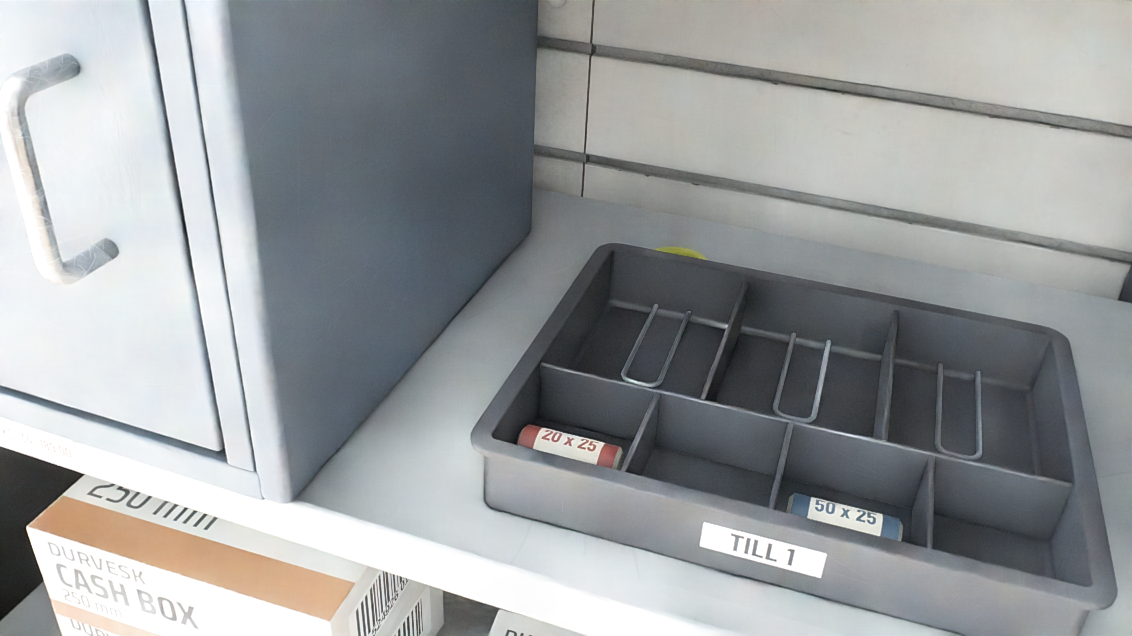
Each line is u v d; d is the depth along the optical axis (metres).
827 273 0.773
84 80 0.422
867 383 0.638
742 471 0.558
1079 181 0.748
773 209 0.847
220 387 0.490
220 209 0.431
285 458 0.505
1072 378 0.574
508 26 0.663
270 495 0.518
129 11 0.396
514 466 0.505
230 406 0.494
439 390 0.619
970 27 0.722
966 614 0.457
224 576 0.727
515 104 0.707
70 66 0.415
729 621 0.469
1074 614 0.437
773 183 0.836
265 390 0.480
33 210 0.415
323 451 0.542
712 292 0.681
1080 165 0.743
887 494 0.536
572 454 0.533
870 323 0.653
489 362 0.648
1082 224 0.763
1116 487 0.565
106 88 0.420
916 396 0.628
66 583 0.782
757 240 0.817
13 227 0.485
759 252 0.799
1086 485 0.491
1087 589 0.430
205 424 0.508
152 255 0.460
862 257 0.800
